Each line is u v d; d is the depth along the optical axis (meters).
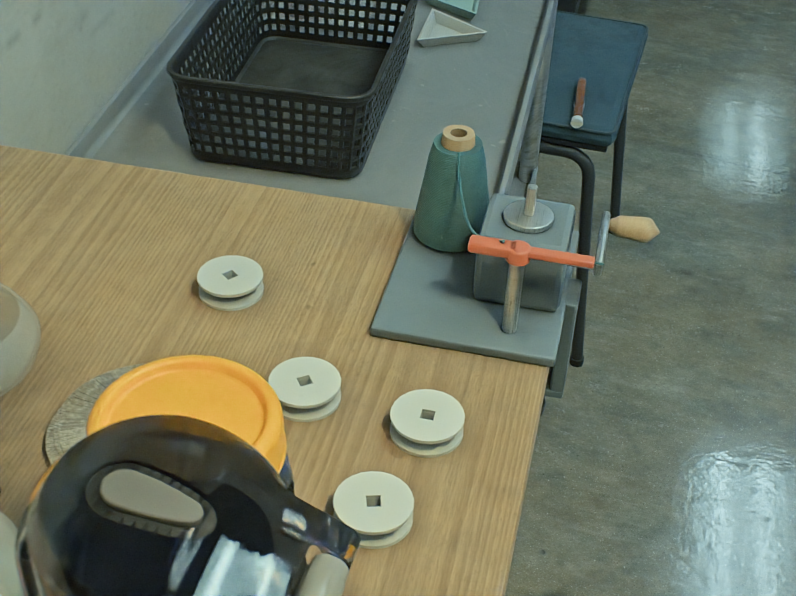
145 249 0.852
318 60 1.311
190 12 1.369
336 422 0.721
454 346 0.774
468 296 0.809
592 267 0.734
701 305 2.238
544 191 2.526
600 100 1.889
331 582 0.340
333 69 1.296
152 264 0.838
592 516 1.820
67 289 0.813
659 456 1.925
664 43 3.096
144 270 0.833
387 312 0.793
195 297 0.811
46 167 0.931
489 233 0.775
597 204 2.494
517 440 0.714
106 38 1.317
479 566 0.639
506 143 1.195
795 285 2.297
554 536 1.786
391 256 0.855
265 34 1.342
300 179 1.130
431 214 0.832
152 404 0.535
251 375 0.546
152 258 0.844
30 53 1.155
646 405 2.018
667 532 1.800
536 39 1.380
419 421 0.704
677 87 2.910
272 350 0.771
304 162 1.121
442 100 1.260
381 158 1.165
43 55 1.181
